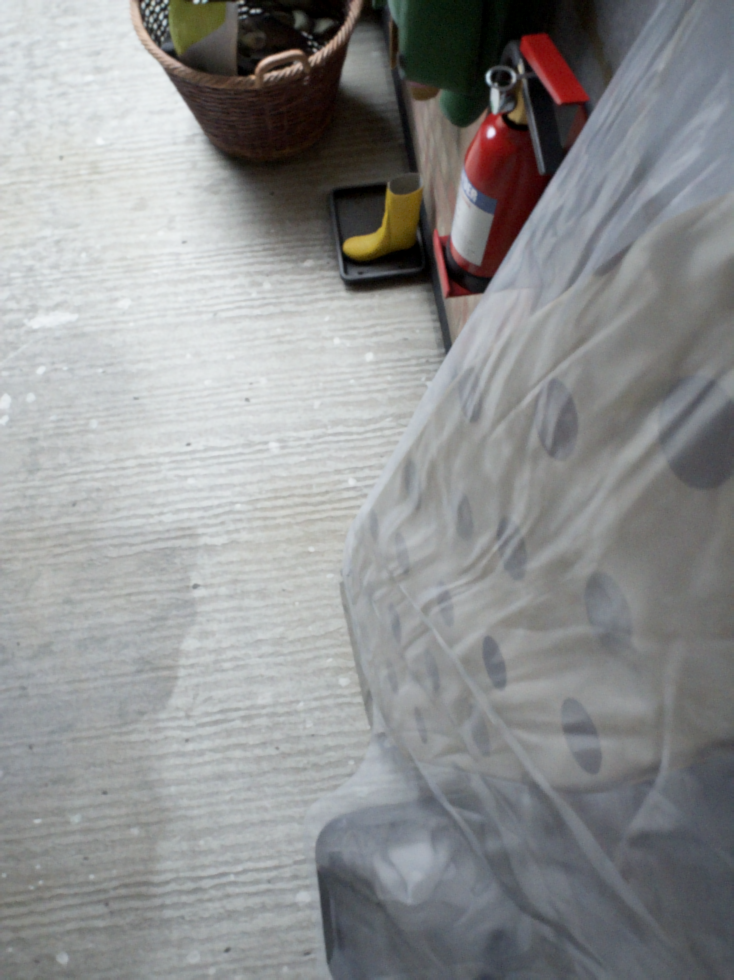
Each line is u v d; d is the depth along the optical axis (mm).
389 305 1665
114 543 1504
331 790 1362
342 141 1802
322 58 1471
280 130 1657
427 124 1477
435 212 1523
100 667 1431
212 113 1593
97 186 1767
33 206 1751
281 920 1298
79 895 1311
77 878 1319
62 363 1626
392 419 1582
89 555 1497
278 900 1308
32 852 1332
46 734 1394
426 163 1550
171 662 1433
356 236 1709
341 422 1581
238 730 1395
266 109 1562
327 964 1044
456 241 818
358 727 1395
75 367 1623
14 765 1377
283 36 1639
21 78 1869
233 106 1551
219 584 1478
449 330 1549
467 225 773
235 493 1535
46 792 1363
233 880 1318
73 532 1512
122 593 1474
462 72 730
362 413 1587
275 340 1640
